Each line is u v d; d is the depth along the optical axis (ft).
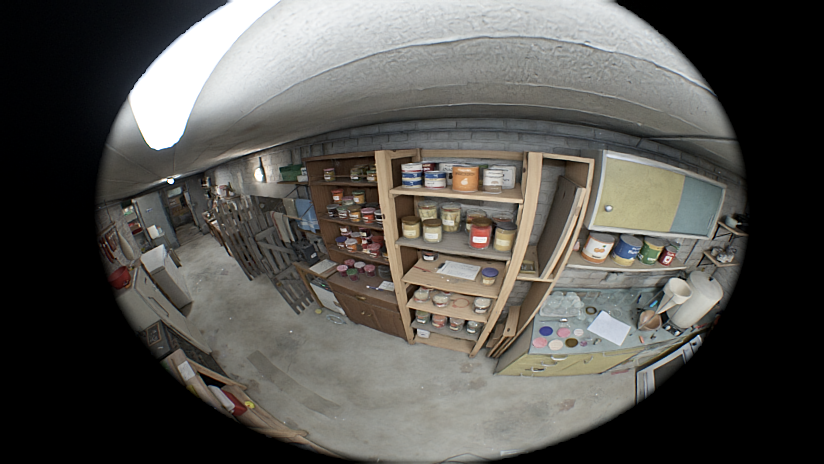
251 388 1.681
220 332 3.517
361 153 3.052
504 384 2.906
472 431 1.274
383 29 0.422
